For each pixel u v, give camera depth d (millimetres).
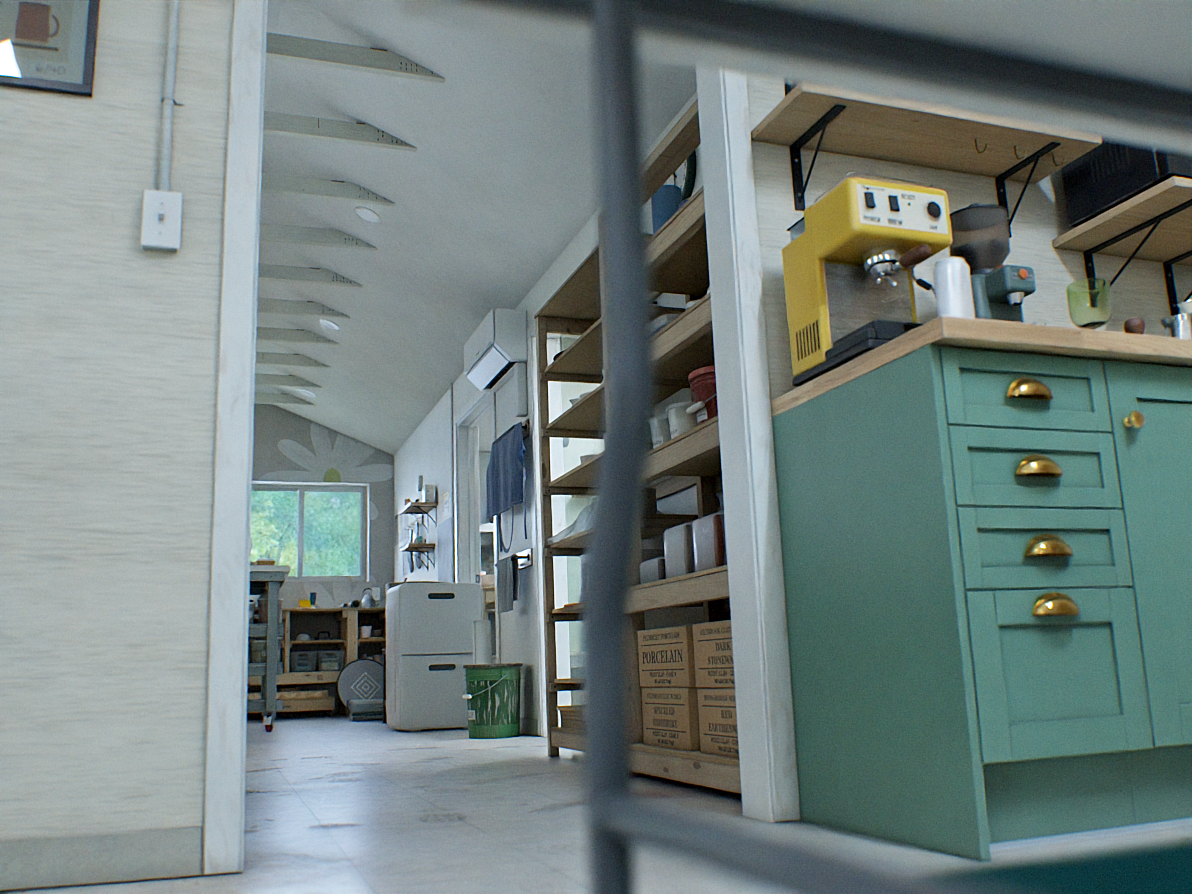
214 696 1886
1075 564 1891
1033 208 2815
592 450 6501
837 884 293
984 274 2327
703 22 615
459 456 7415
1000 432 1883
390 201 5394
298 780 3504
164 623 1894
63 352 1929
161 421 1963
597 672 488
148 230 1998
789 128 2490
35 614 1827
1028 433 1905
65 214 1978
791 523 2298
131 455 1933
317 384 8748
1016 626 1819
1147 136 763
